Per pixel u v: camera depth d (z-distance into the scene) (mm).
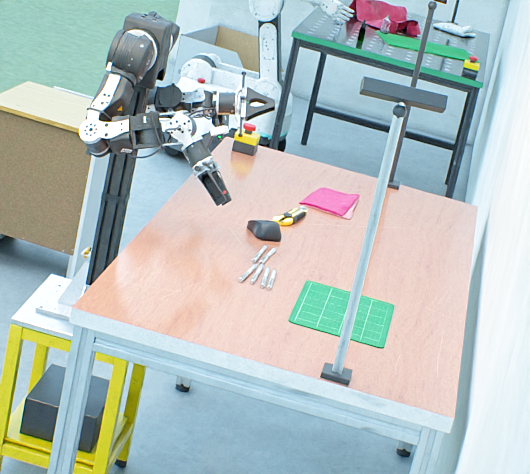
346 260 3735
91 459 3873
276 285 3440
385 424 3001
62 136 5225
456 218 4347
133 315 3063
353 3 7318
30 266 5489
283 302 3345
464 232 4228
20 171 5288
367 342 3227
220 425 4607
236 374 3014
